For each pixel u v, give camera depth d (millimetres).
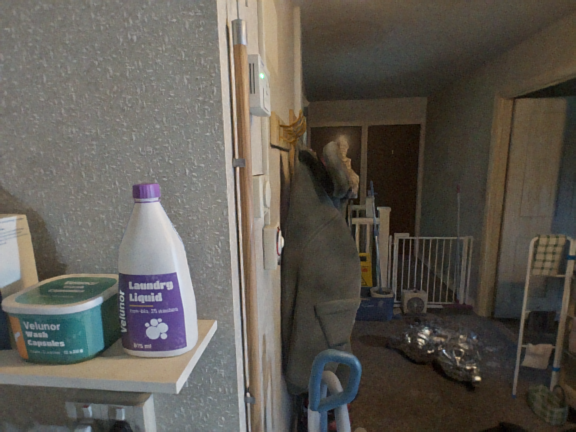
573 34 1875
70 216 511
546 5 1782
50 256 528
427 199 4366
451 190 3582
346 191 1016
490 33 2168
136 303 403
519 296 2845
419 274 4047
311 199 1064
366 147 4563
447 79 3420
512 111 2720
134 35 449
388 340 2400
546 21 1995
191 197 483
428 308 3129
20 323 399
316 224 1074
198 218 488
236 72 477
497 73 2664
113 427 519
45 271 534
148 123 470
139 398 542
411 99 4400
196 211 487
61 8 453
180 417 558
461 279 3054
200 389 544
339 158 1003
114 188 494
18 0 458
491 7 1790
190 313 423
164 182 484
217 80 448
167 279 400
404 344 2292
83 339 405
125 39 452
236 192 529
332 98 4337
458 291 2979
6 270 435
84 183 498
